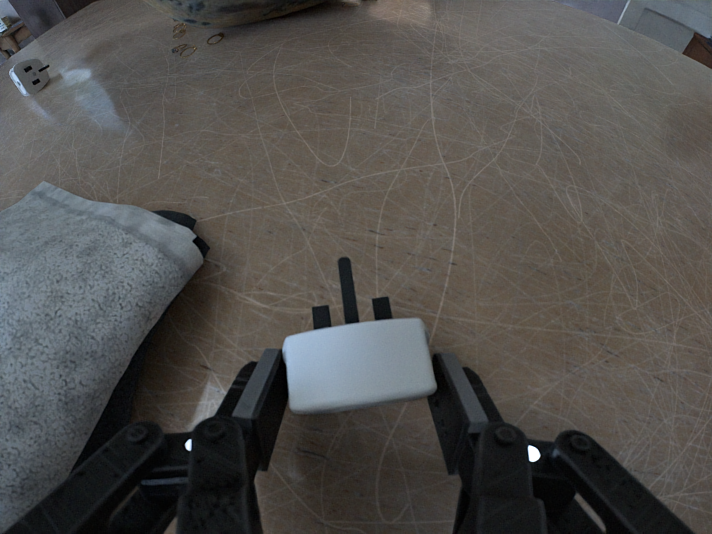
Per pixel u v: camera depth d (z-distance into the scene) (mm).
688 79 258
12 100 309
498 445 60
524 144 179
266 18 281
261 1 243
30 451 59
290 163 174
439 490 96
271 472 101
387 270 140
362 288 136
